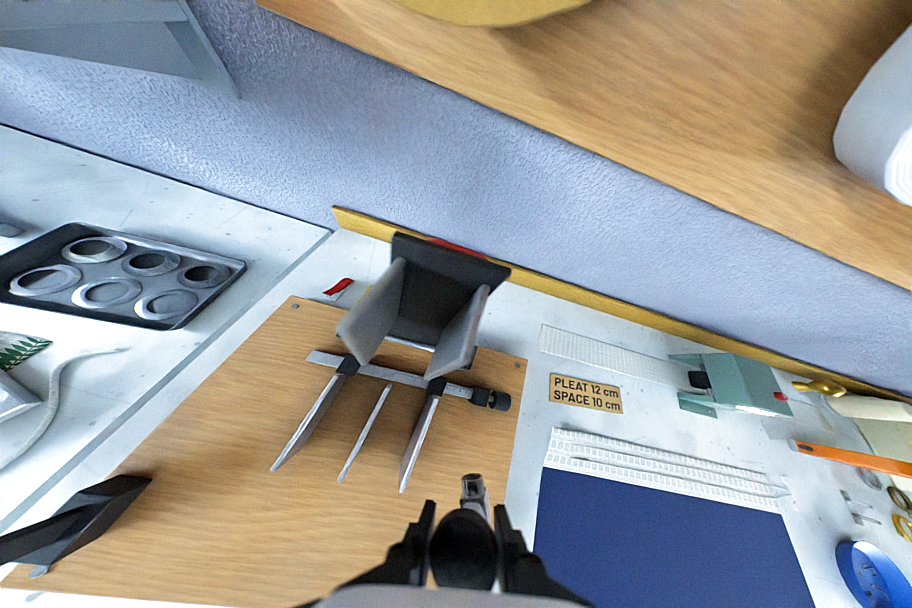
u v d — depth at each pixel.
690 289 0.368
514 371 0.344
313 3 0.143
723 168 0.177
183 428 0.218
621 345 0.456
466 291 0.130
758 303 0.362
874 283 0.273
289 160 0.306
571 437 0.326
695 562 0.295
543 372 0.376
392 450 0.254
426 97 0.198
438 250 0.103
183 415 0.222
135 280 0.310
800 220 0.201
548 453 0.308
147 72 0.236
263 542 0.196
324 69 0.196
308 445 0.236
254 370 0.256
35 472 0.214
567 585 0.249
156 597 0.170
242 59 0.203
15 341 0.252
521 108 0.170
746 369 0.373
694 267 0.319
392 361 0.302
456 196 0.297
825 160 0.158
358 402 0.268
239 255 0.371
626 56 0.134
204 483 0.204
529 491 0.285
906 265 0.217
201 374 0.254
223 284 0.324
